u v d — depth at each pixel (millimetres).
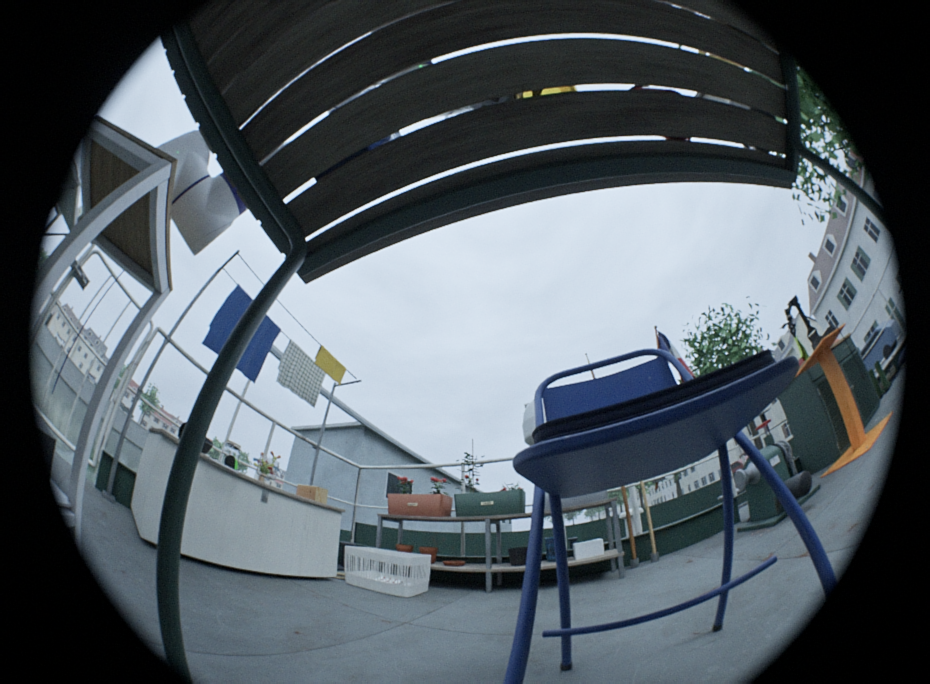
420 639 463
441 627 578
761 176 165
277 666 140
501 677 255
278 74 134
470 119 217
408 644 418
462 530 1684
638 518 1846
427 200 275
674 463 340
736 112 124
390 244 341
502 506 1483
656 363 597
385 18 111
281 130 195
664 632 255
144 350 669
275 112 173
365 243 311
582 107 194
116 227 173
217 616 191
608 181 262
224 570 496
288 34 94
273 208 234
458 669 297
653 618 168
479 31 133
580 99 187
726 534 250
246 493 774
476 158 254
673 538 1125
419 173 266
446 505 1649
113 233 177
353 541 1831
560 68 161
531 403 2488
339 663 241
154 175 137
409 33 131
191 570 321
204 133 141
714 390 172
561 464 238
